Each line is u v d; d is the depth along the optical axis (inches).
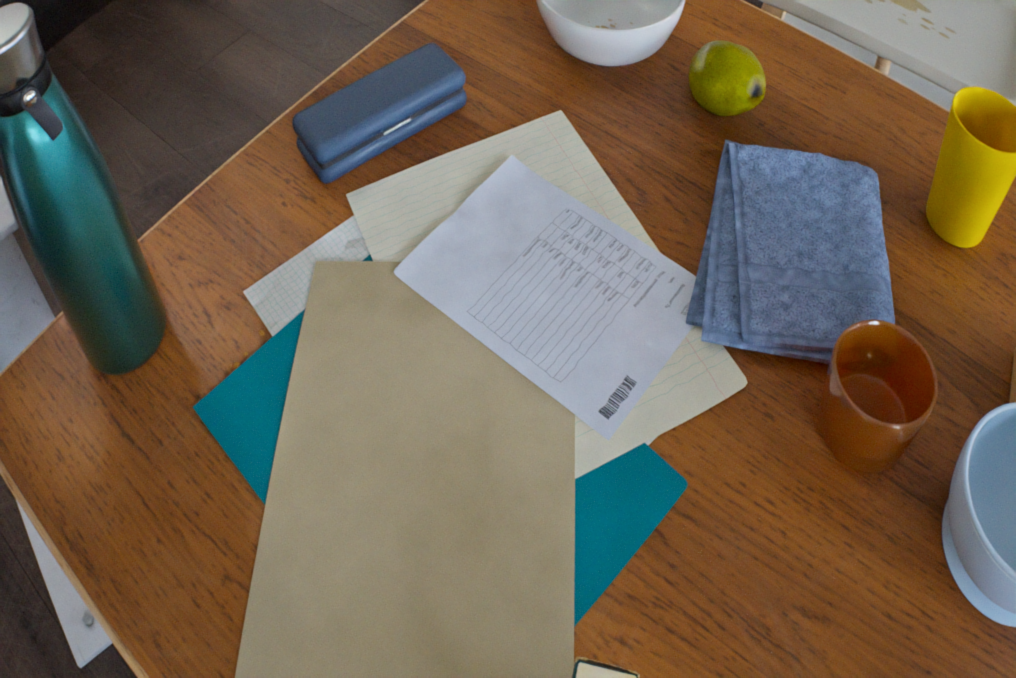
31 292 39.71
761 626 19.68
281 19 85.89
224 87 79.65
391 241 26.74
